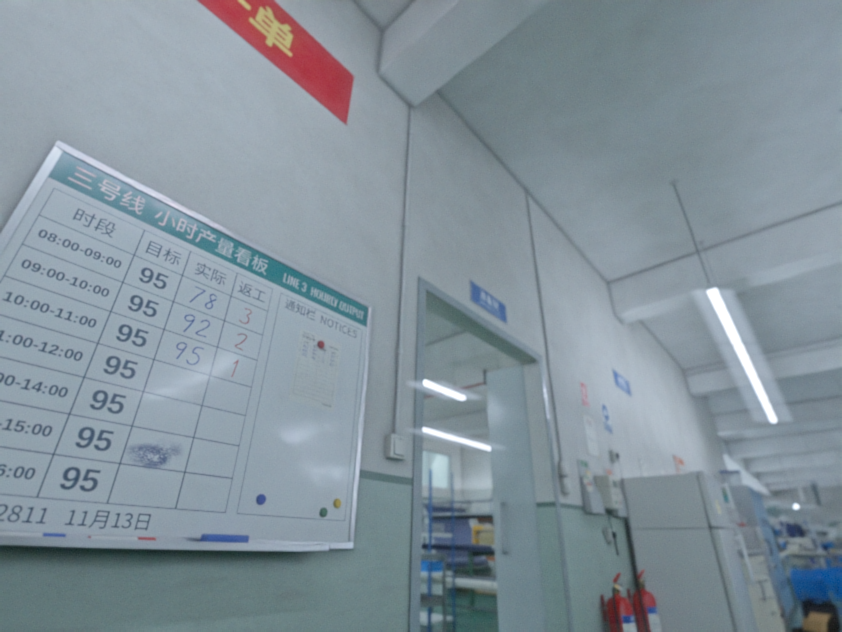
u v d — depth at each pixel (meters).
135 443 0.983
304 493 1.272
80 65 1.156
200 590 1.004
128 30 1.300
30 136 1.014
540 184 3.717
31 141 1.013
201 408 1.121
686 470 5.397
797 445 11.602
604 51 2.680
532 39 2.631
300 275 1.516
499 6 2.074
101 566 0.879
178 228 1.221
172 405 1.069
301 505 1.253
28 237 0.941
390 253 1.987
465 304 2.371
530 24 2.552
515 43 2.656
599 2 2.429
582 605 2.359
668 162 3.453
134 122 1.229
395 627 1.387
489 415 3.021
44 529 0.818
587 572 2.520
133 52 1.291
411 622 1.434
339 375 1.514
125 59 1.264
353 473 1.431
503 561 2.563
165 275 1.153
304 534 1.232
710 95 2.916
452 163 2.801
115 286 1.050
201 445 1.093
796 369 6.458
